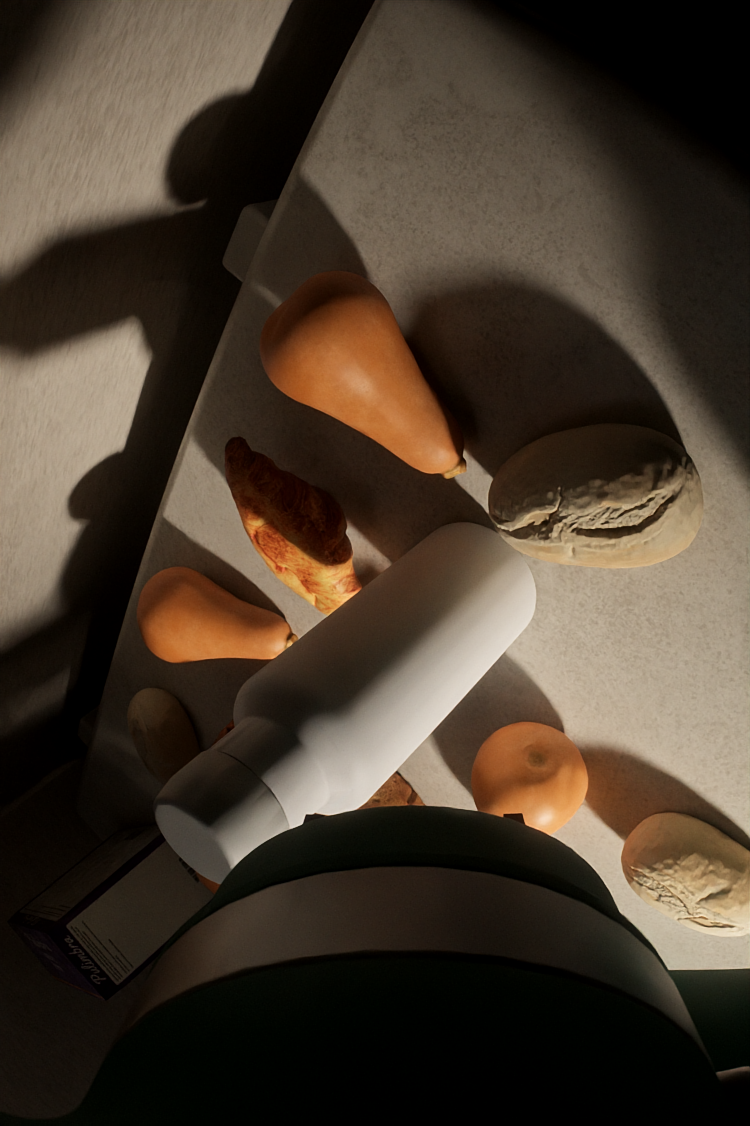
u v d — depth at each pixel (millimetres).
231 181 497
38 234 392
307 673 335
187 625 554
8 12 262
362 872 89
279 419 497
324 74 477
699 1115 52
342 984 65
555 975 70
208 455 547
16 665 755
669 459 344
